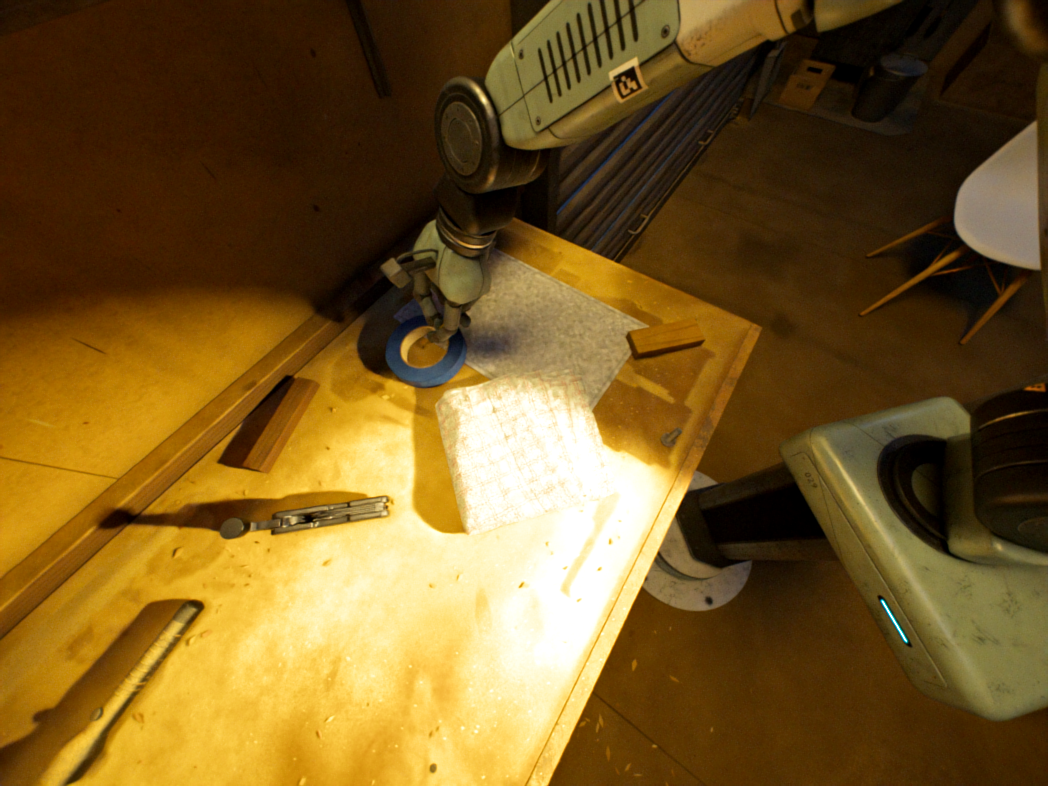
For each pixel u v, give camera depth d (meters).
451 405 0.494
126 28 0.293
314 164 0.464
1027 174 1.310
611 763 0.969
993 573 0.334
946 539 0.340
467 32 0.552
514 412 0.483
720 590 1.107
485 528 0.436
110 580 0.426
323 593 0.418
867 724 0.995
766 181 2.105
